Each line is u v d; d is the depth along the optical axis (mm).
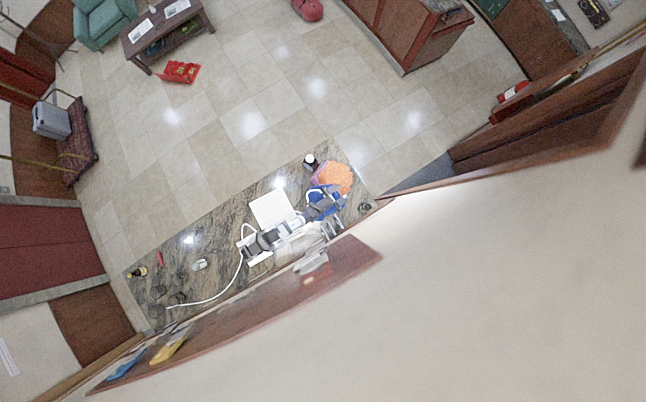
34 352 936
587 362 78
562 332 113
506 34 2297
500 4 2107
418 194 1090
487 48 2465
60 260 1680
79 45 2498
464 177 753
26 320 1023
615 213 151
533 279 187
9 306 900
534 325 140
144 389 434
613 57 660
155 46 2306
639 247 99
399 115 2380
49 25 1918
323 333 367
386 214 1116
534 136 1201
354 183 1421
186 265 1381
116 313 2090
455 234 428
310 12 2266
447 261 354
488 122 2270
